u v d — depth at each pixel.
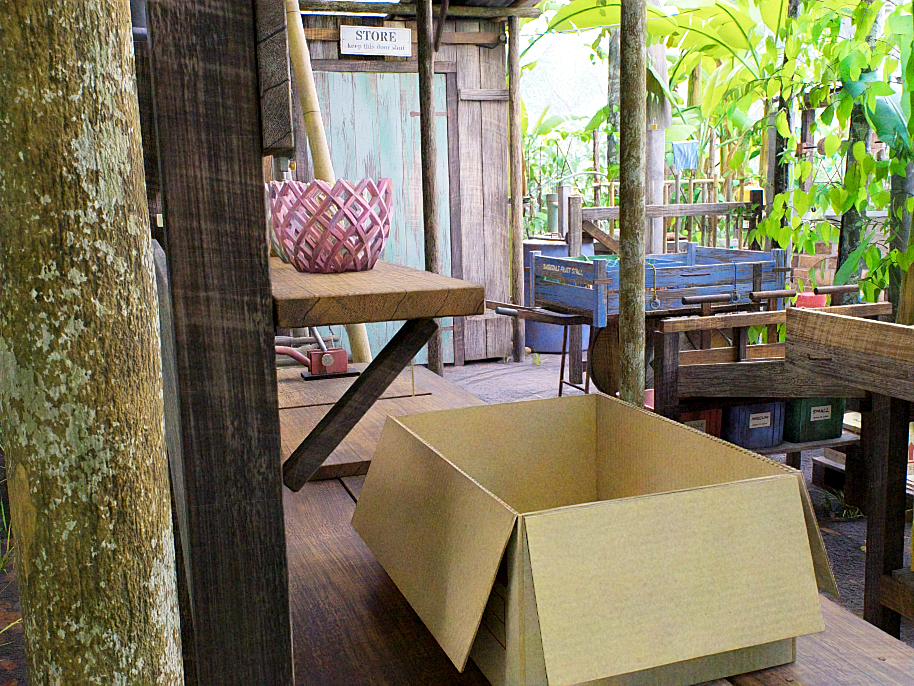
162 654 0.511
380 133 6.226
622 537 0.741
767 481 0.790
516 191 6.476
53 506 0.473
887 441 2.254
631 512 0.747
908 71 4.360
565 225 7.753
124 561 0.488
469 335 6.632
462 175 6.445
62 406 0.466
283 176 2.781
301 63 2.668
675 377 3.089
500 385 5.944
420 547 0.860
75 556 0.478
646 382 4.688
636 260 2.959
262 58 0.566
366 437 1.540
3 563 3.194
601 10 8.799
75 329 0.461
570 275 4.704
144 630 0.500
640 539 0.746
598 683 0.766
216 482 0.600
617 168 9.830
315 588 1.015
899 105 4.612
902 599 2.239
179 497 1.074
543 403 1.111
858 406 2.319
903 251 4.725
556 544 0.723
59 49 0.443
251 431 0.602
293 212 0.731
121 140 0.468
